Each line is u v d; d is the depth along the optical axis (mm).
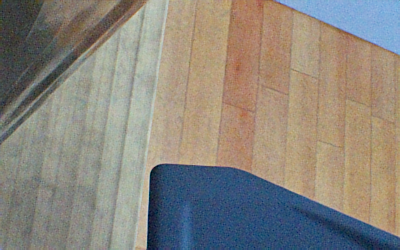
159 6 205
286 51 1463
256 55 1414
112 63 191
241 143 1326
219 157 1289
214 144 1292
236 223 74
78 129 179
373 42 1610
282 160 1367
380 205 1477
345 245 72
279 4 1495
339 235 74
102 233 174
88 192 175
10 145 168
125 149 185
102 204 176
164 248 66
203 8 1377
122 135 186
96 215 174
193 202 77
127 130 187
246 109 1358
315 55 1506
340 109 1498
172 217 73
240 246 70
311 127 1436
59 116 177
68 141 177
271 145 1364
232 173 87
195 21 1356
